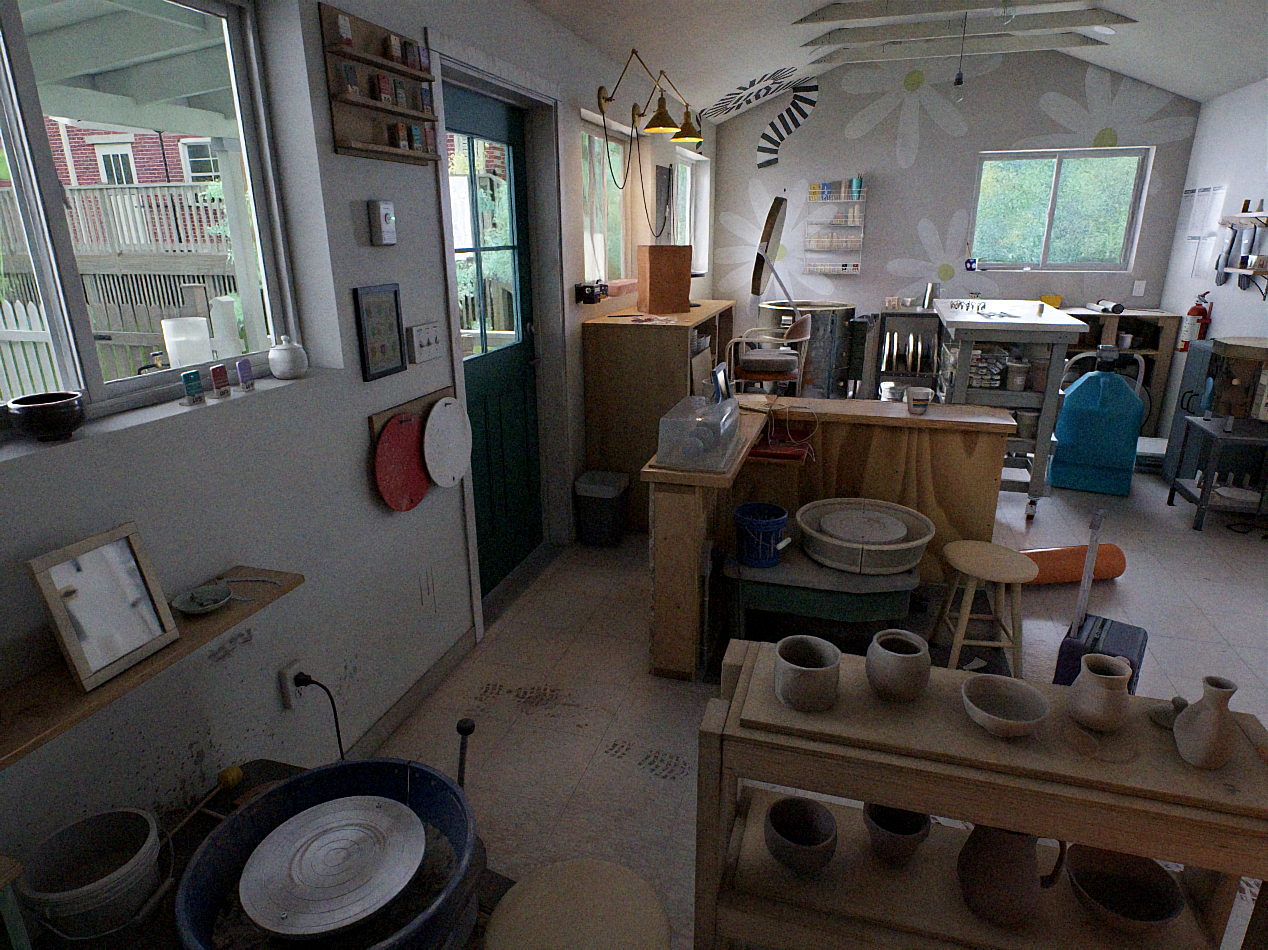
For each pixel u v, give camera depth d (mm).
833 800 2134
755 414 3220
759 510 2778
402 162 2230
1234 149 4876
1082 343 5995
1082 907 1228
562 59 3284
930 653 2848
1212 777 1040
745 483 3168
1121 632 2117
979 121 5876
